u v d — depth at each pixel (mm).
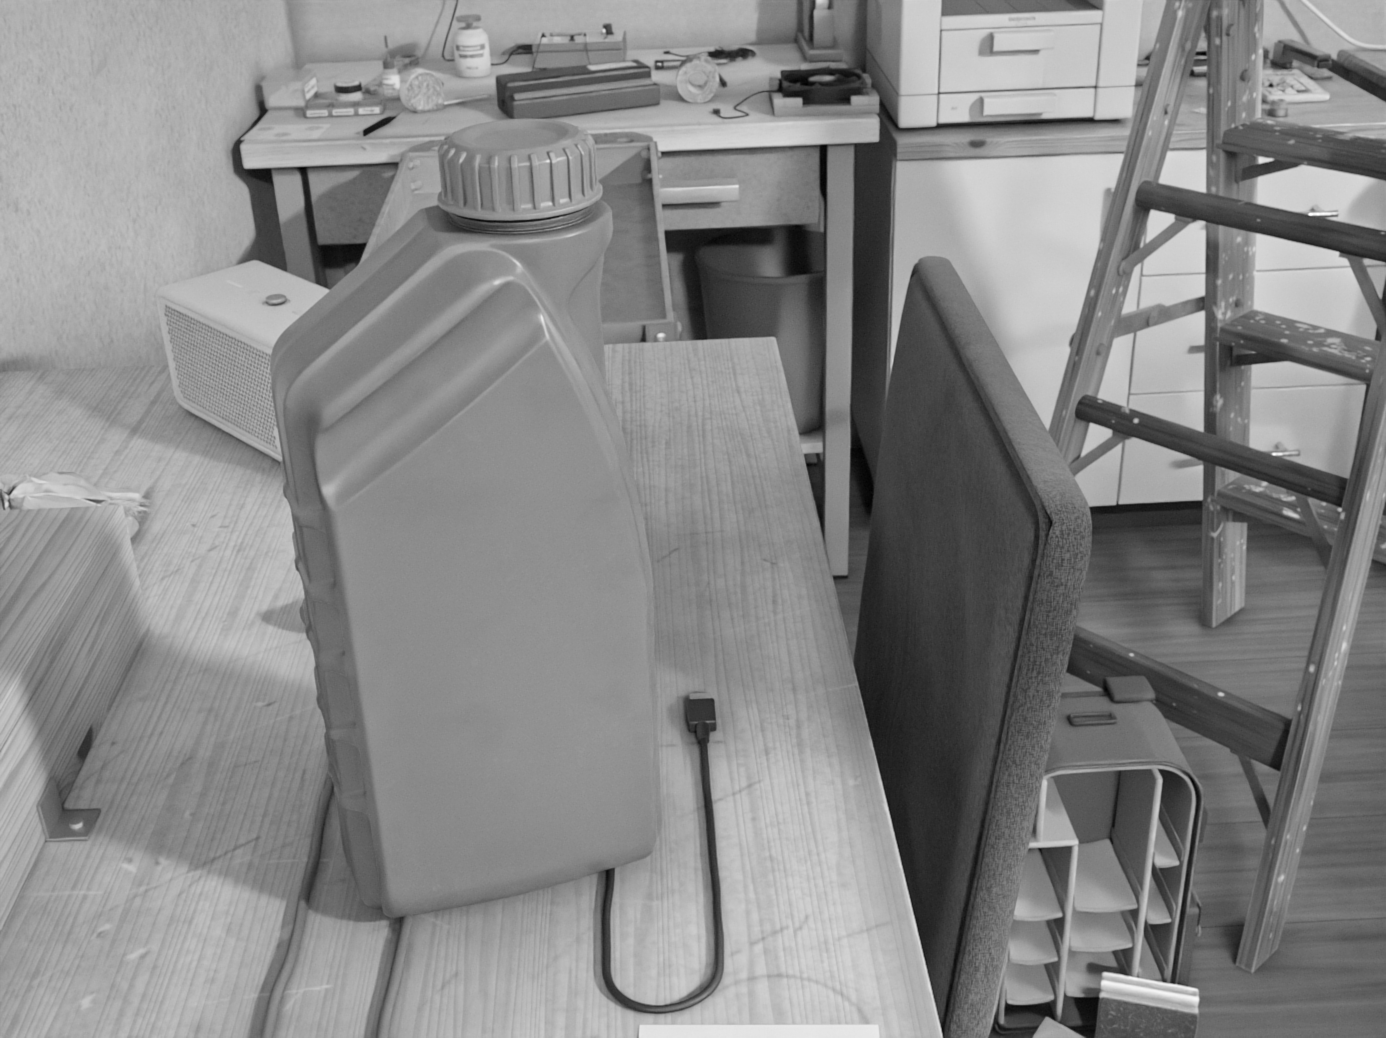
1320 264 2526
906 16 2363
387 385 643
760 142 2295
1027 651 821
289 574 1079
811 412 2755
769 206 2375
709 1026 705
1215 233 2050
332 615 690
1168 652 2453
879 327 2664
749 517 1131
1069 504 799
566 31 2756
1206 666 2415
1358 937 1896
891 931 756
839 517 2628
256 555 1104
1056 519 794
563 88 2346
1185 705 1894
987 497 886
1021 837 875
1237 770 2188
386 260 665
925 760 992
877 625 1141
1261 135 1929
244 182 2367
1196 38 1824
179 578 1079
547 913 774
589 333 687
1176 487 2700
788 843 815
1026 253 2497
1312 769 1804
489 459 667
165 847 828
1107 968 1788
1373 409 1675
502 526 682
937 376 1020
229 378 1239
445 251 640
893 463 1114
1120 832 1764
